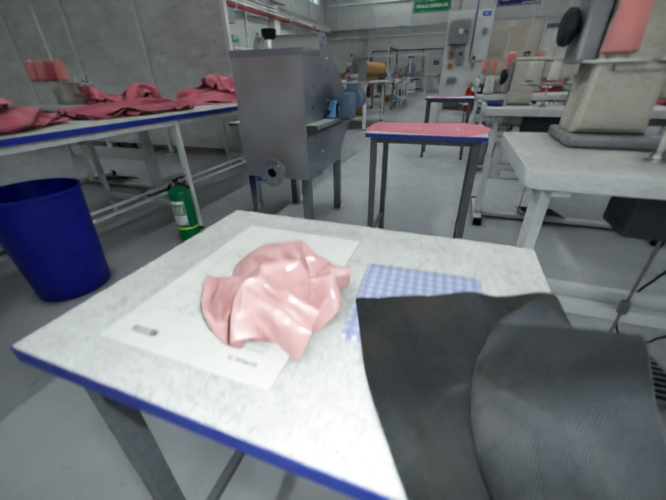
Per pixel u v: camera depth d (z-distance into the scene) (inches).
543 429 8.14
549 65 72.93
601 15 29.73
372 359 11.76
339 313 14.20
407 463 8.44
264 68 64.59
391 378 10.97
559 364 9.69
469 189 58.81
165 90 161.06
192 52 146.53
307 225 22.70
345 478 8.40
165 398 10.57
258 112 69.55
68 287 59.26
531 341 10.12
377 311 13.84
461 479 8.19
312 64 66.02
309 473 8.87
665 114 62.68
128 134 183.46
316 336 12.96
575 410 8.76
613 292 34.28
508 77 76.47
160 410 10.46
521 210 88.01
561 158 29.22
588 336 9.67
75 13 158.12
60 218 54.54
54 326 13.79
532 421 8.30
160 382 11.13
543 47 580.27
